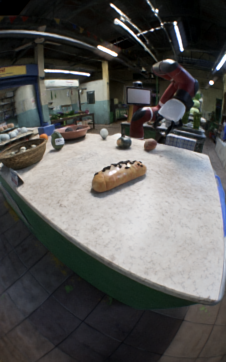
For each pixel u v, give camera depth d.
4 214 1.277
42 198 0.304
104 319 0.494
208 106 5.588
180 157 0.484
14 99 3.798
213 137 3.956
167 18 1.681
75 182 0.359
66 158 0.511
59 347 0.270
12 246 0.931
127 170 0.330
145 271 0.154
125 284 0.208
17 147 0.561
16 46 2.173
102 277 0.283
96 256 0.189
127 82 7.734
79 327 0.435
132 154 0.514
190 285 0.119
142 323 0.446
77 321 0.473
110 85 8.534
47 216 0.253
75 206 0.278
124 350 0.277
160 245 0.188
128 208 0.267
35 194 0.318
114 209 0.267
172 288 0.123
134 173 0.337
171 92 0.752
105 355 0.247
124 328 0.429
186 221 0.222
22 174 0.420
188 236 0.192
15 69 1.825
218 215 0.218
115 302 0.600
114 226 0.230
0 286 0.569
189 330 0.301
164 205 0.266
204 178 0.345
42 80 2.602
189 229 0.205
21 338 0.245
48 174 0.407
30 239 1.025
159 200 0.281
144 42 4.069
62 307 0.552
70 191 0.325
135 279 0.159
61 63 4.769
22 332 0.296
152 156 0.493
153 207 0.264
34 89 2.876
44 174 0.409
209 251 0.157
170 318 0.433
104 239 0.207
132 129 1.073
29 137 0.673
